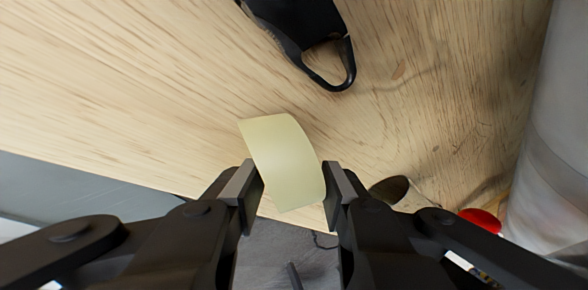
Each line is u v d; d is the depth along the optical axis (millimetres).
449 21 106
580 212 125
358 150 138
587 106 80
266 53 79
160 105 75
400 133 147
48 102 62
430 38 108
